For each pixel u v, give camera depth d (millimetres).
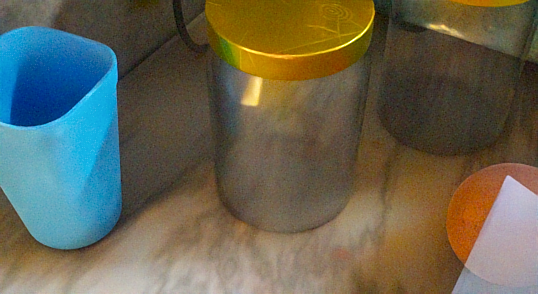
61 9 384
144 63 462
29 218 329
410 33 489
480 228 300
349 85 447
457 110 430
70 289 333
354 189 381
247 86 445
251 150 403
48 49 325
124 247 351
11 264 343
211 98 436
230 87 444
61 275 339
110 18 425
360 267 344
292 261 346
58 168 293
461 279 339
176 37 484
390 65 463
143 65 460
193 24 495
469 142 409
